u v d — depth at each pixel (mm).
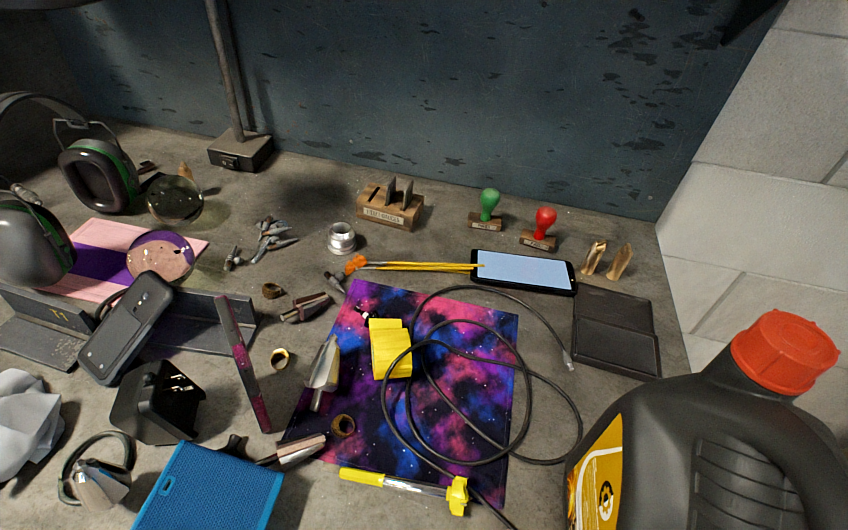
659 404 314
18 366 512
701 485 283
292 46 727
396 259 683
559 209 807
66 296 587
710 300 920
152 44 782
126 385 430
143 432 431
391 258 684
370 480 439
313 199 773
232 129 847
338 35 698
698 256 854
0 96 520
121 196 675
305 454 446
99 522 409
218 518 374
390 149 818
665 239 845
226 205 744
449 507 424
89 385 502
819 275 823
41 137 829
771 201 748
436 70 701
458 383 536
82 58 834
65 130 869
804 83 622
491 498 446
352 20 678
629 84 652
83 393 495
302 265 659
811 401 1055
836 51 590
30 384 489
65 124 870
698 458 288
